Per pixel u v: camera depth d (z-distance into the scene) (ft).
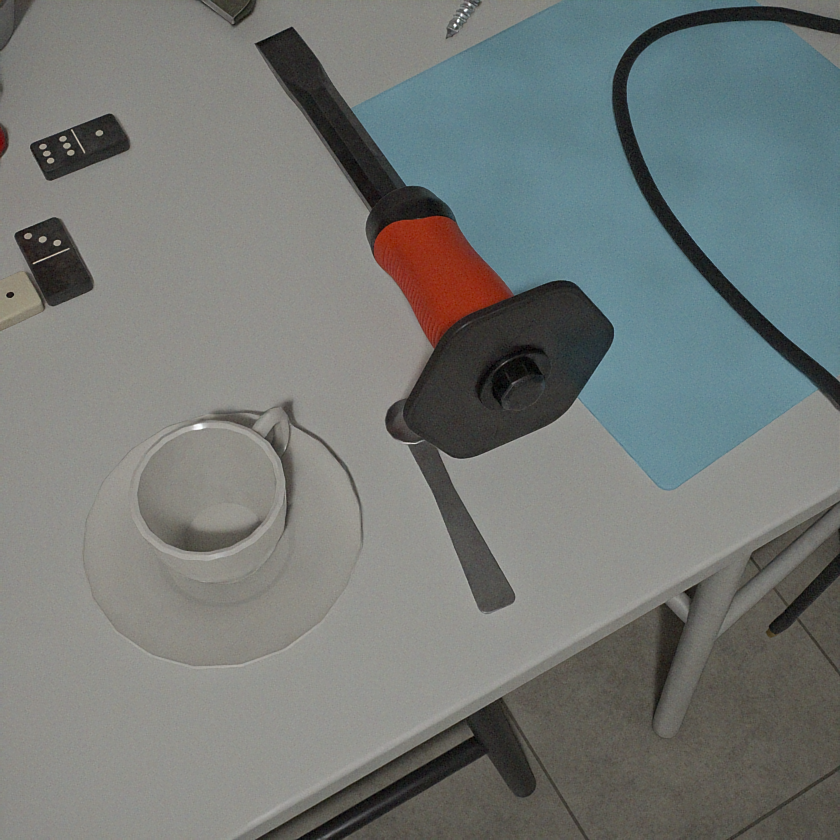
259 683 1.560
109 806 1.479
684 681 3.629
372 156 1.876
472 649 1.586
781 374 1.803
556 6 2.207
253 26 2.183
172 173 2.002
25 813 1.474
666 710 3.786
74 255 1.880
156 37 2.166
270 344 1.830
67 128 2.051
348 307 1.866
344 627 1.600
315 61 2.058
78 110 2.073
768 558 4.238
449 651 1.585
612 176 1.999
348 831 3.247
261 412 1.768
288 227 1.946
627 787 3.828
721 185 1.991
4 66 2.125
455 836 3.746
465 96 2.089
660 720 3.846
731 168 2.011
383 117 2.062
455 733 3.911
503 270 1.897
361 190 1.862
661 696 3.802
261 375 1.801
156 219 1.952
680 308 1.863
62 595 1.619
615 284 1.885
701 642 3.461
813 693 3.991
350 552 1.603
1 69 2.121
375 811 3.268
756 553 4.247
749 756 3.882
